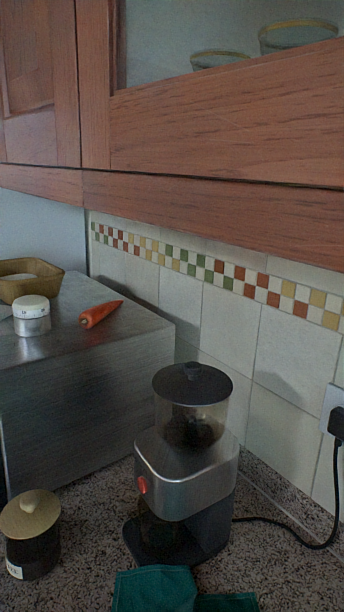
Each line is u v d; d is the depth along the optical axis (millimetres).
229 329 733
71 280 996
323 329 570
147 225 892
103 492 701
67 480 696
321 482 621
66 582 550
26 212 1033
